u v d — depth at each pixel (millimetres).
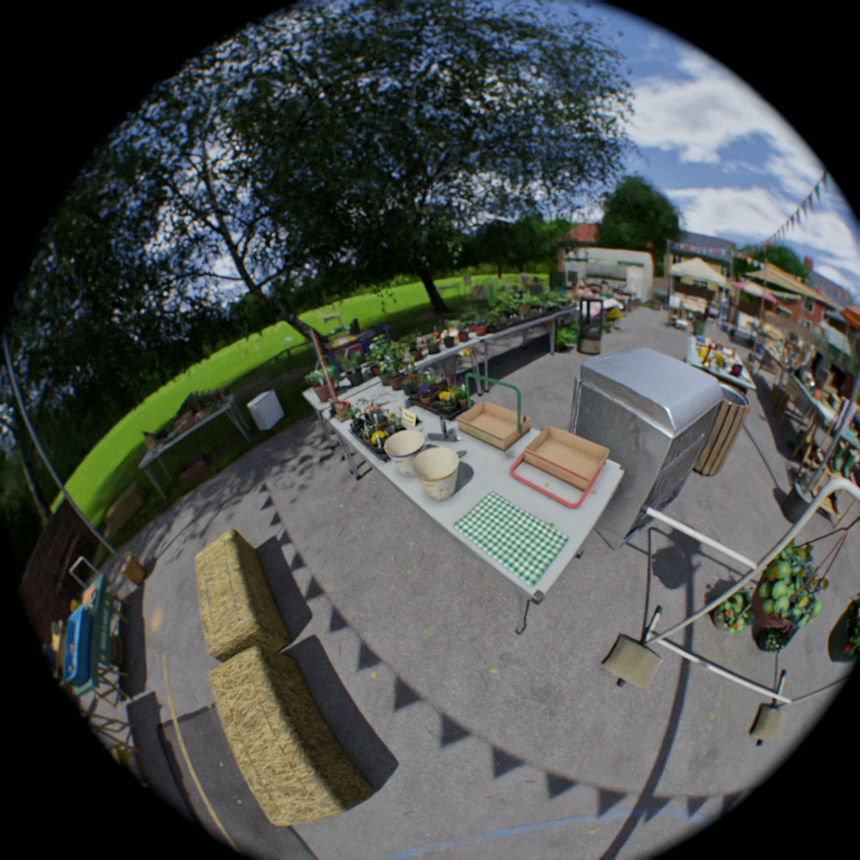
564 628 1027
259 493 2191
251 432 3410
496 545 779
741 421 1141
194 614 1065
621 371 1077
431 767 525
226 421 4127
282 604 1259
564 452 1079
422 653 1033
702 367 1576
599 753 439
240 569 1121
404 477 1105
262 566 1498
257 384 5912
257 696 546
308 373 5430
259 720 452
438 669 957
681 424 786
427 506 958
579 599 1134
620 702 622
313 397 2085
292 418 3507
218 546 1249
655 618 883
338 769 405
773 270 1966
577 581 1222
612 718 569
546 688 796
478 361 4154
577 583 1212
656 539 1278
